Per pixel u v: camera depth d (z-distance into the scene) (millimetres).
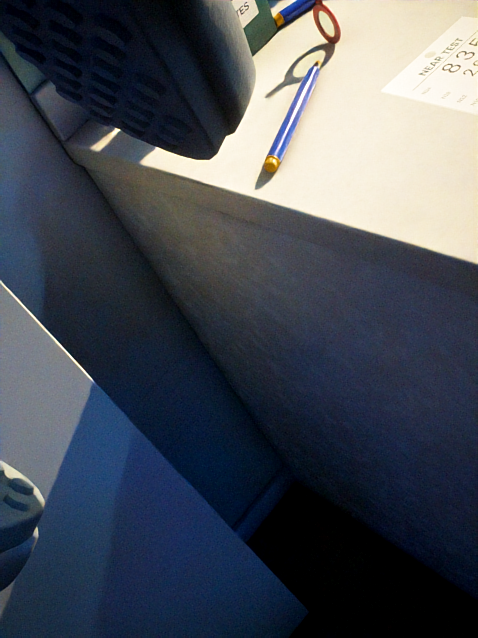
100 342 872
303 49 624
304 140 540
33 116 695
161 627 875
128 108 63
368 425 774
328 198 487
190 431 1067
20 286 761
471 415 572
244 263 654
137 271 867
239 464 1195
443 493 779
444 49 532
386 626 1103
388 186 468
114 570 763
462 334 481
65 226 770
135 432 691
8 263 740
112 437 672
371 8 617
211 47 54
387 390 655
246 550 935
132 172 647
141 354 929
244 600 991
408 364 579
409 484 841
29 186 722
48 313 801
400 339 553
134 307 888
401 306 510
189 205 636
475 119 472
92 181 771
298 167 522
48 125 709
